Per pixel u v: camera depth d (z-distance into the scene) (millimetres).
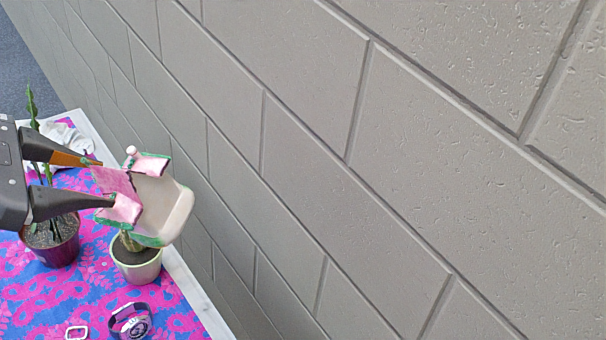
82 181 1138
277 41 773
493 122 504
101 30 1558
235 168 1083
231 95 972
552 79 439
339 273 873
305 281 997
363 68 634
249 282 1269
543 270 518
